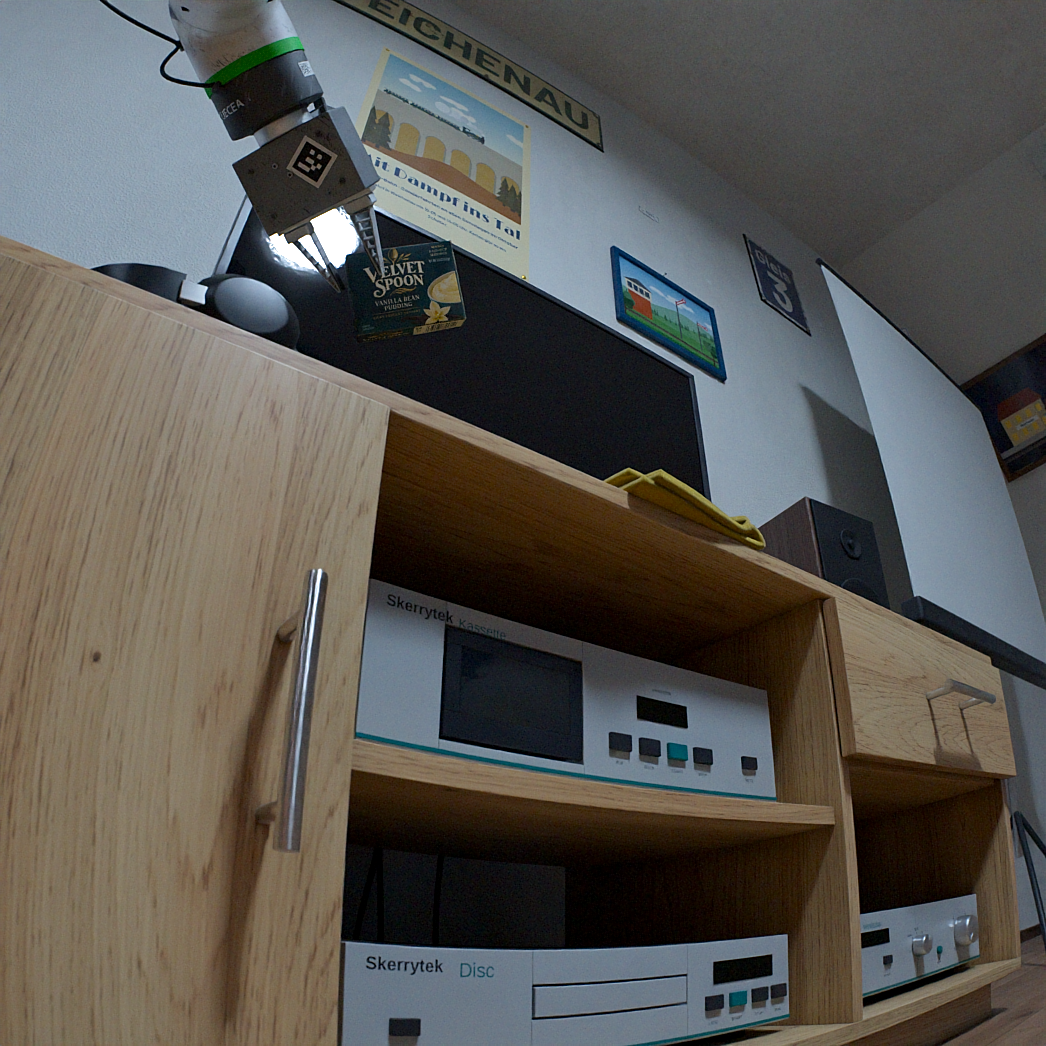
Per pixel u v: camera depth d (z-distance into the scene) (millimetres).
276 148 672
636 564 701
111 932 278
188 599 373
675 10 1918
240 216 818
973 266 2435
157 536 376
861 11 1838
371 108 1455
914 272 2585
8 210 878
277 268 824
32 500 339
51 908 266
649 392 1148
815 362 2204
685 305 1831
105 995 262
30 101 959
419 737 503
